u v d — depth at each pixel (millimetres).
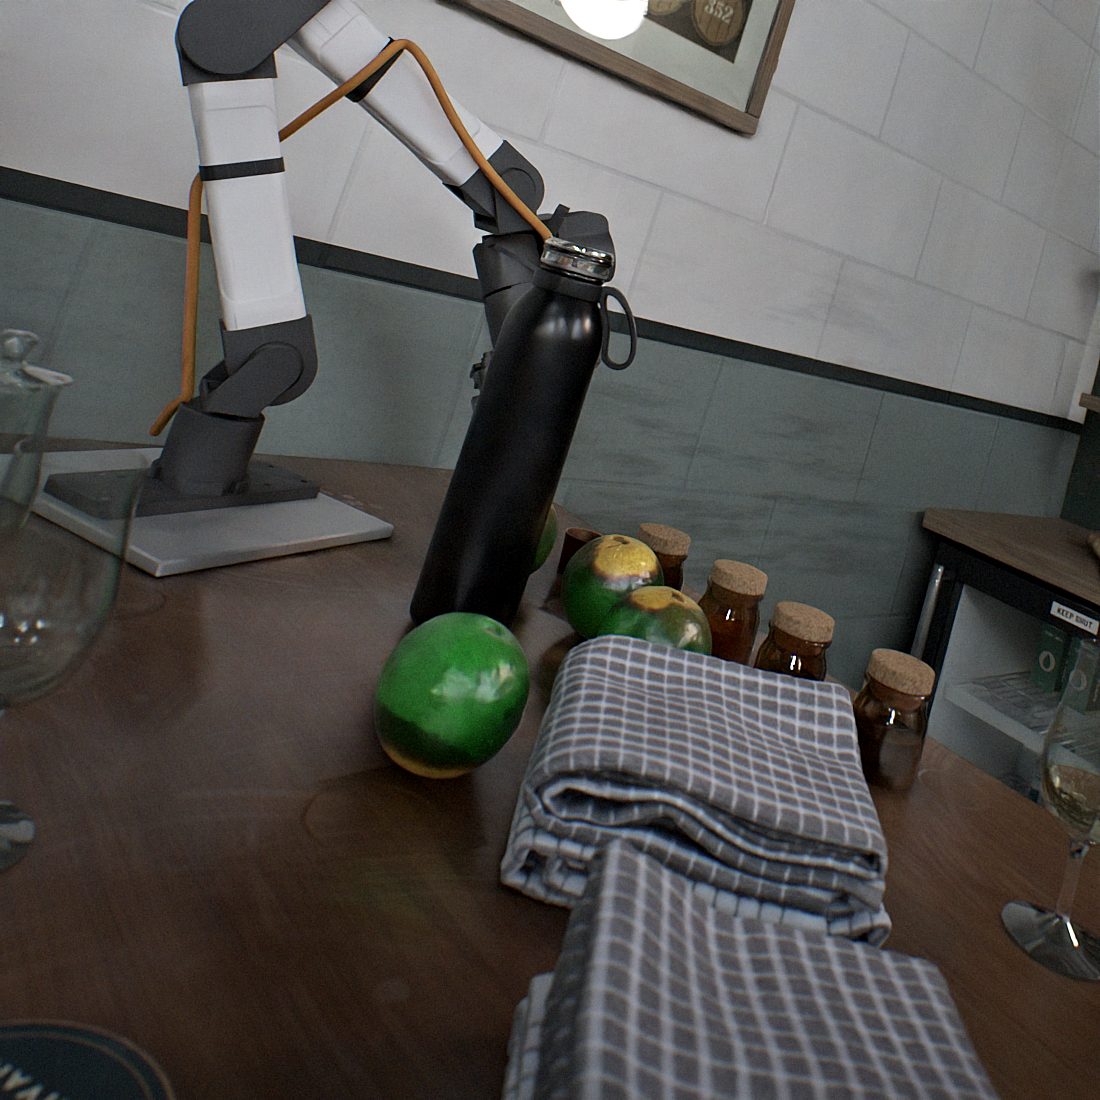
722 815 454
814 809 468
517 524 691
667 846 450
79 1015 325
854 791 502
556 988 324
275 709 538
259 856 422
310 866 425
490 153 874
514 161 886
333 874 424
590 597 736
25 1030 305
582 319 715
